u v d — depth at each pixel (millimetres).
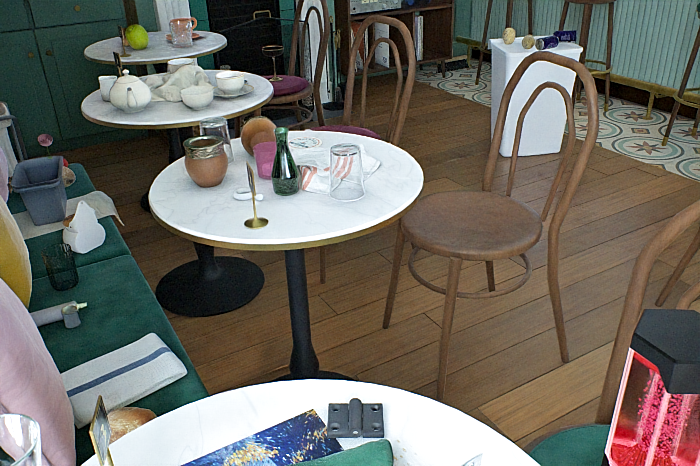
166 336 1352
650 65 3986
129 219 2901
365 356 1986
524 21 4803
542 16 4642
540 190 3030
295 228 1173
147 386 1191
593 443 1031
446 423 731
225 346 2054
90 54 2591
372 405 750
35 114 3529
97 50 2657
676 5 3740
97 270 1605
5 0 3252
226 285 2306
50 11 3373
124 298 1487
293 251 1463
